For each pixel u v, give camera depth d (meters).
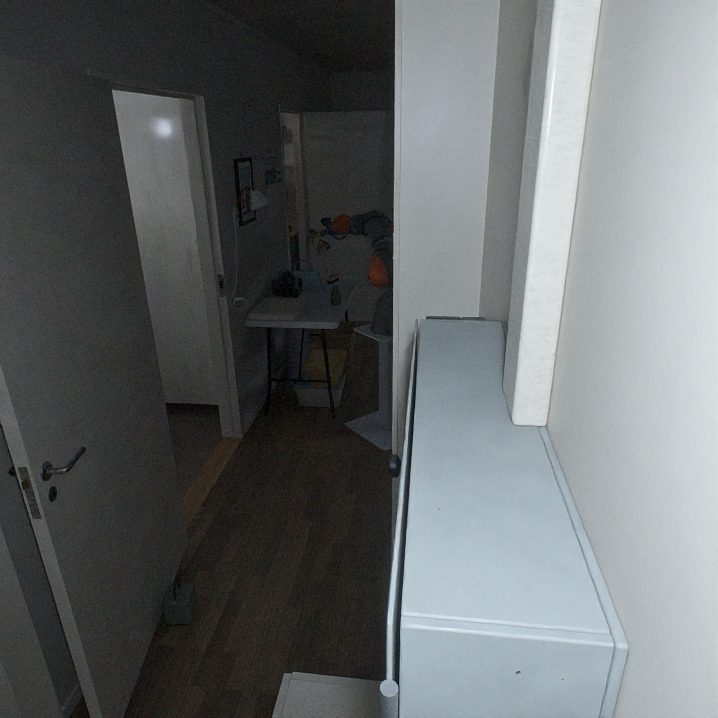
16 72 1.362
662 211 0.198
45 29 1.692
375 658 2.083
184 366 3.729
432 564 0.254
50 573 1.503
